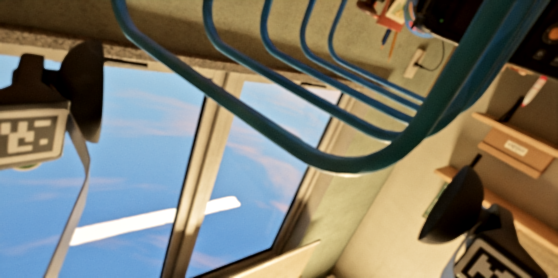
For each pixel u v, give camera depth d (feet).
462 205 0.372
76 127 0.280
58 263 0.181
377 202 6.318
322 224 5.339
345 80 3.239
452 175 4.821
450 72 0.206
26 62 0.306
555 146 4.045
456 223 0.376
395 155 0.238
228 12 2.118
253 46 2.401
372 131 0.433
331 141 4.462
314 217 4.960
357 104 4.202
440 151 5.344
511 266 0.301
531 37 1.068
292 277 5.232
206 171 3.200
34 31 1.484
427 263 5.596
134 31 0.453
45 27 1.560
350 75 0.829
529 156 3.966
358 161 0.258
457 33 1.105
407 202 5.834
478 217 0.397
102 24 1.704
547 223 4.305
